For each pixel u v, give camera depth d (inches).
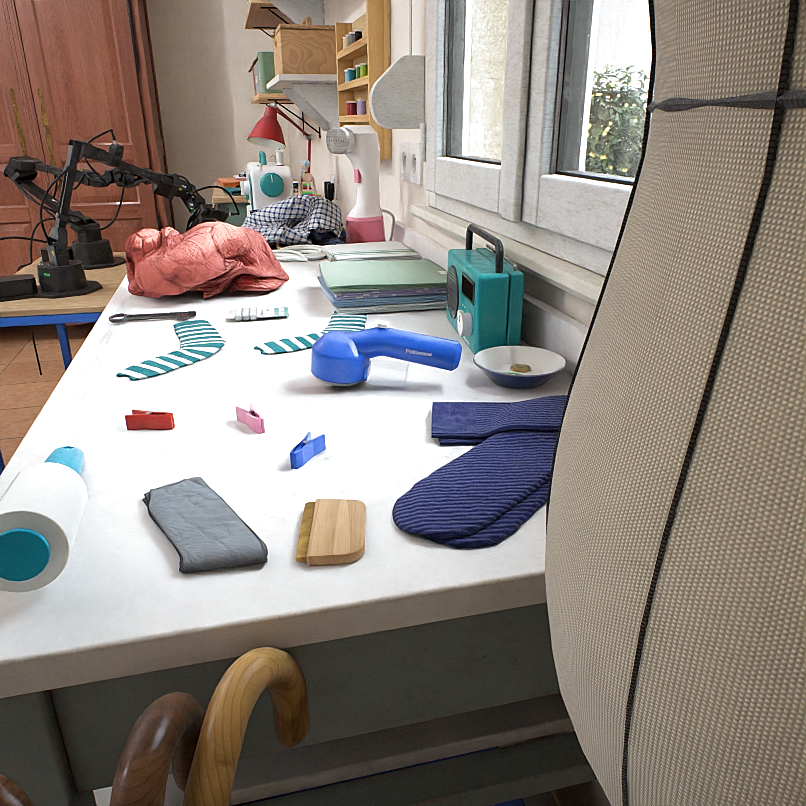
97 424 27.06
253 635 16.57
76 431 26.45
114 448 25.06
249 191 83.11
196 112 160.87
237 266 45.19
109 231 144.57
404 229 60.23
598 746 11.04
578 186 29.90
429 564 18.42
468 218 46.24
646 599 8.86
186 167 164.74
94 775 18.45
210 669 18.07
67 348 108.09
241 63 159.36
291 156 165.38
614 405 9.80
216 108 161.58
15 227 140.13
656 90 9.43
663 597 8.51
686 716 8.25
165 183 84.61
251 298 46.28
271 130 92.09
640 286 9.32
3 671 15.27
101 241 95.07
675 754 8.56
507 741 24.10
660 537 8.54
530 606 20.03
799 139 6.51
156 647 16.02
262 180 80.48
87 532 19.93
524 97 33.67
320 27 79.95
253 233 48.05
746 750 7.35
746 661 7.24
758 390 7.06
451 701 20.70
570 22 31.09
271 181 80.69
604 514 9.91
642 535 8.93
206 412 28.13
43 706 16.83
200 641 16.26
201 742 13.70
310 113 101.18
